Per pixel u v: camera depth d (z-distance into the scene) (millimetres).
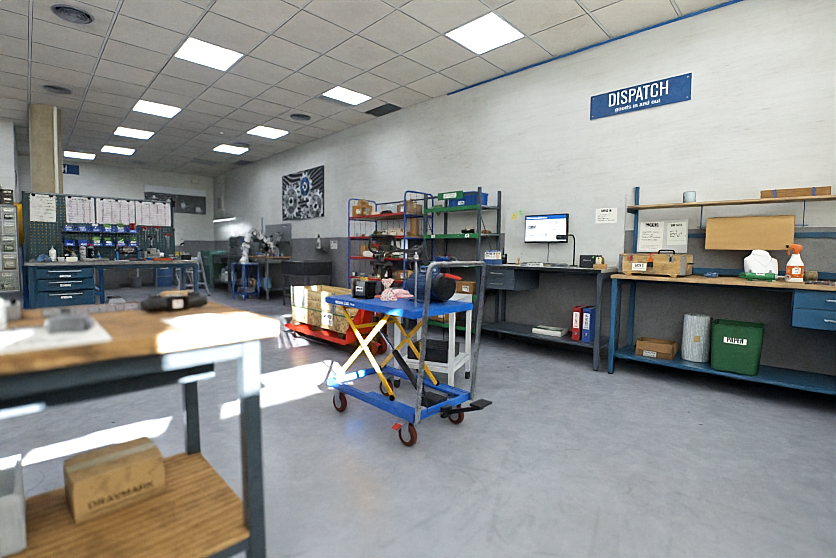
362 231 6863
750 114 3162
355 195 6960
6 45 3972
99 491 1222
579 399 2899
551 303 4488
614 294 3452
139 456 1338
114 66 4549
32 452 1997
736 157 3246
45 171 5792
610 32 3782
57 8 3447
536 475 1903
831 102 2811
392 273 6023
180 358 1031
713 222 3201
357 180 6902
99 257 5075
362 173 6796
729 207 3299
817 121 2875
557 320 4446
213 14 3548
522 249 4682
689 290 3536
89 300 4670
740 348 2901
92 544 1102
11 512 1040
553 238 4304
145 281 10864
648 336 3793
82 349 849
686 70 3463
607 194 4006
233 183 10818
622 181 3899
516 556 1384
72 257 4575
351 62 4522
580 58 4124
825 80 2826
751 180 3183
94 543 1106
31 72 4636
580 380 3331
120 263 4851
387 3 3408
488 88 4946
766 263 2897
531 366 3733
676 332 3623
